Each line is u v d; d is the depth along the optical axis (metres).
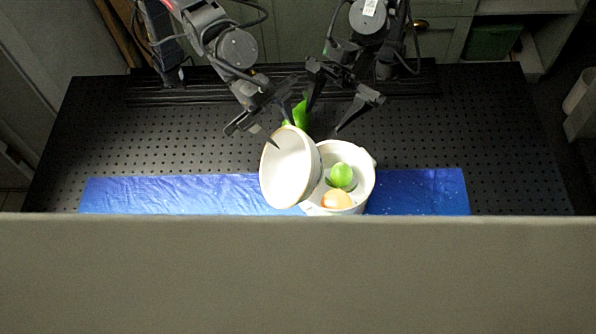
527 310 0.072
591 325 0.070
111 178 1.152
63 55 1.779
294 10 1.912
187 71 1.282
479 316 0.072
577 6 1.892
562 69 2.342
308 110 0.835
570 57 2.384
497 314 0.072
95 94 1.317
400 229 0.081
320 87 0.842
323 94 1.223
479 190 1.076
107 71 2.133
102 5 1.991
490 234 0.080
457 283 0.075
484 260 0.077
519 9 1.907
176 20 1.979
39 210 1.114
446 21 1.922
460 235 0.080
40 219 0.086
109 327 0.074
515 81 1.254
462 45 2.029
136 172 1.159
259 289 0.076
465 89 1.248
